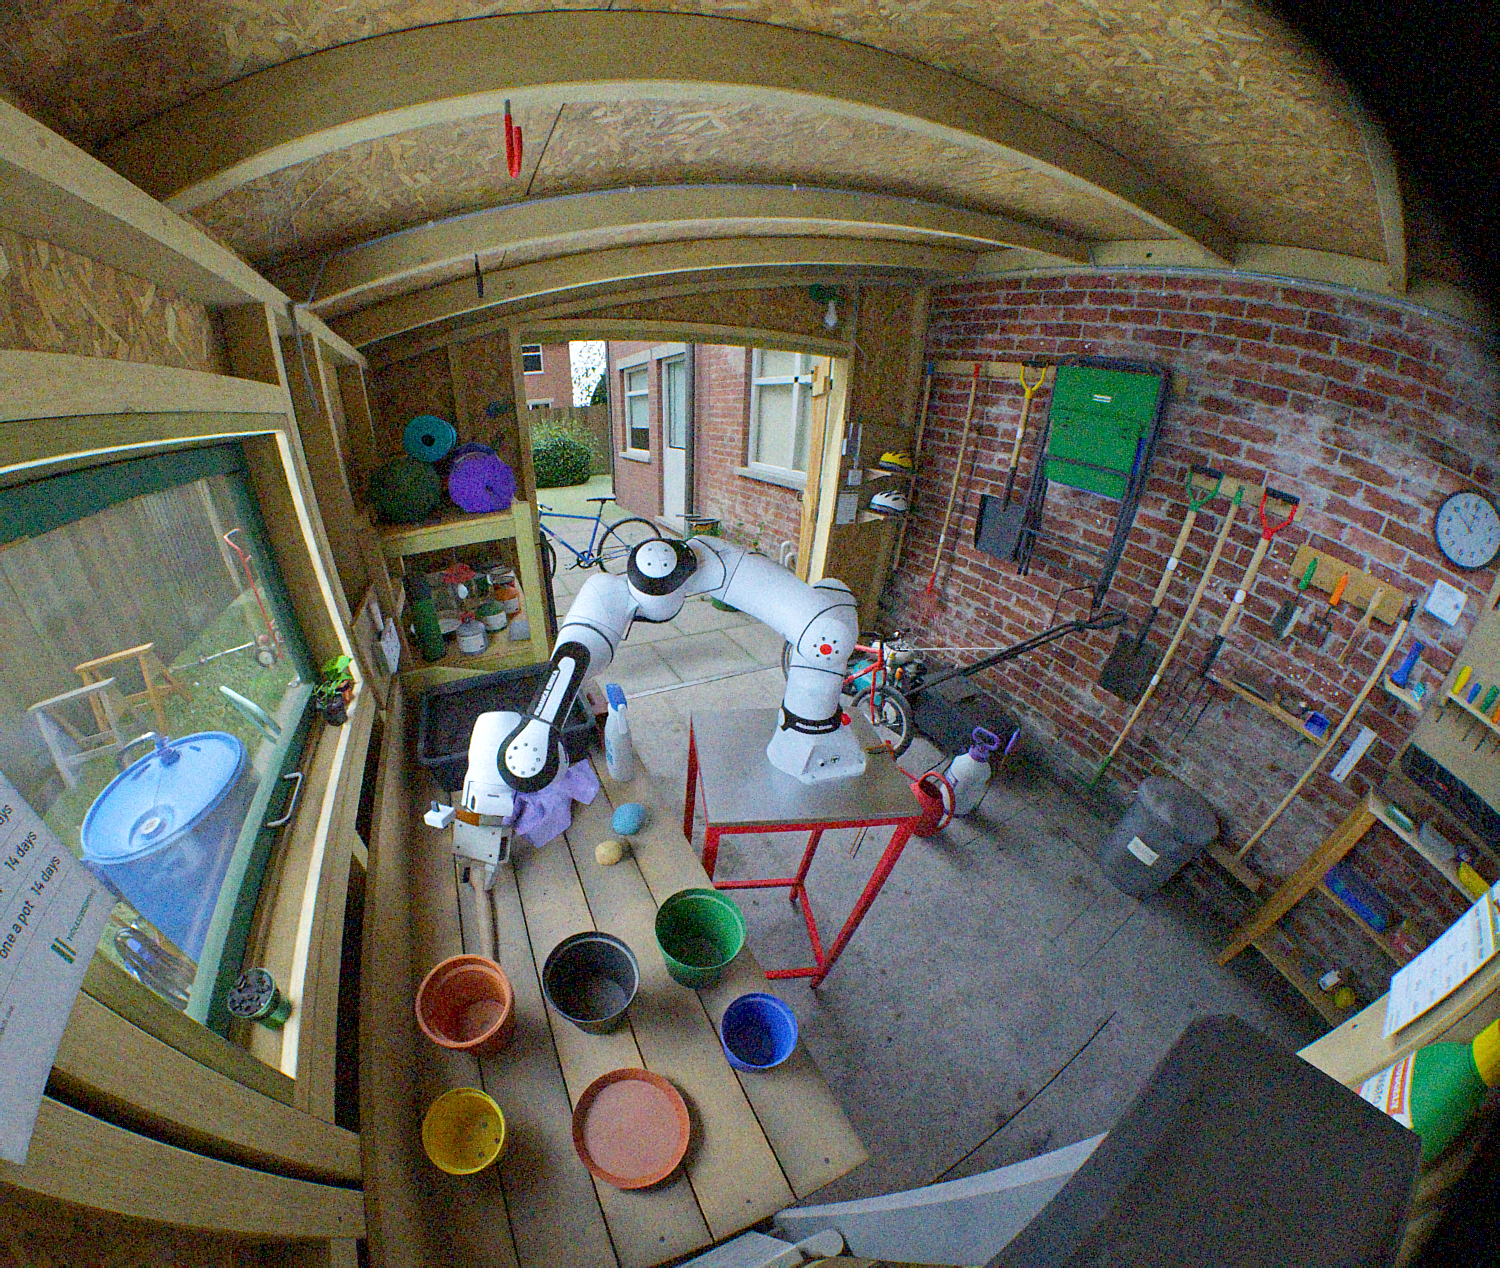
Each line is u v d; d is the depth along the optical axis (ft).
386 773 2.812
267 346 1.803
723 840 6.308
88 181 0.468
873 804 2.886
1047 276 4.237
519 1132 1.599
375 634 3.290
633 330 5.546
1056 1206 0.174
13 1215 0.263
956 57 0.946
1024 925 4.686
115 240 0.707
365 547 3.413
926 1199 0.529
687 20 0.885
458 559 6.832
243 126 0.759
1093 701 5.722
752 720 3.707
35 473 0.660
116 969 0.610
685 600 13.412
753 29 0.930
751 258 4.509
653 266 4.330
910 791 2.953
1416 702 1.419
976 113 1.212
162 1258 0.482
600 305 5.234
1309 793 2.799
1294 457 2.362
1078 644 5.804
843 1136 1.498
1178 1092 0.187
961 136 1.331
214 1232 0.525
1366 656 2.052
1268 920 2.927
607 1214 1.336
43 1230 0.296
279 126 0.806
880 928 4.993
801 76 1.080
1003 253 4.581
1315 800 2.725
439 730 3.476
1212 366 2.859
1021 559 6.108
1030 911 4.826
